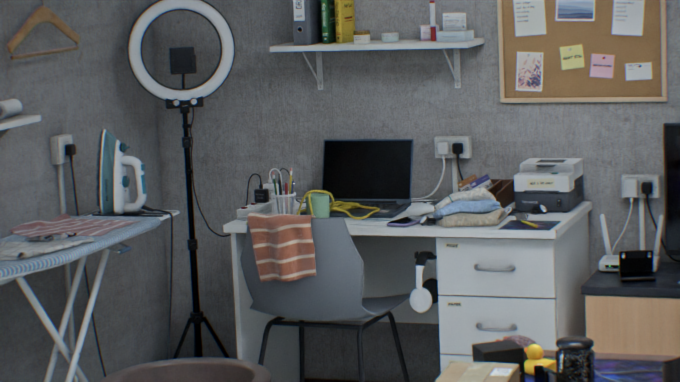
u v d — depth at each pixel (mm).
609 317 5273
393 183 5699
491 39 5705
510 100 5698
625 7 5522
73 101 5584
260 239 5314
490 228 5219
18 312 5268
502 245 5221
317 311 5347
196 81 6100
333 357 6085
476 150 5783
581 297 5549
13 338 5241
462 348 5318
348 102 5914
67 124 5548
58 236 4983
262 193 5691
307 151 5995
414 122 5843
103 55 5777
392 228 5305
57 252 4724
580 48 5594
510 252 5215
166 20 6103
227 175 6116
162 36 6118
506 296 5242
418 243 5790
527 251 5196
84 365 5670
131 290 5988
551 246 5168
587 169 5662
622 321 5261
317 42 5792
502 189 5552
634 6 5511
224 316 6208
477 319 5286
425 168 5855
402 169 5695
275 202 5447
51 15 5288
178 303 6264
